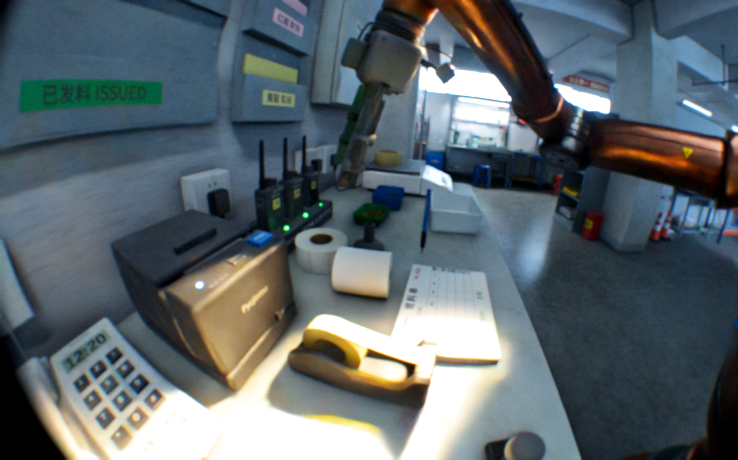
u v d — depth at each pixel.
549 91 0.302
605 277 1.895
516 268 2.093
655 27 1.805
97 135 0.120
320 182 0.811
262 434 0.110
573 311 1.471
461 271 0.414
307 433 0.127
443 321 0.290
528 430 0.144
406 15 0.242
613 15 2.144
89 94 0.095
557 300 1.615
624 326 1.227
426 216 0.465
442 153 6.146
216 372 0.134
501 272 0.442
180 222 0.216
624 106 2.516
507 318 0.316
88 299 0.091
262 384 0.162
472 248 0.535
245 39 0.350
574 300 1.599
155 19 0.160
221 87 0.332
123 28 0.118
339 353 0.187
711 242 2.521
